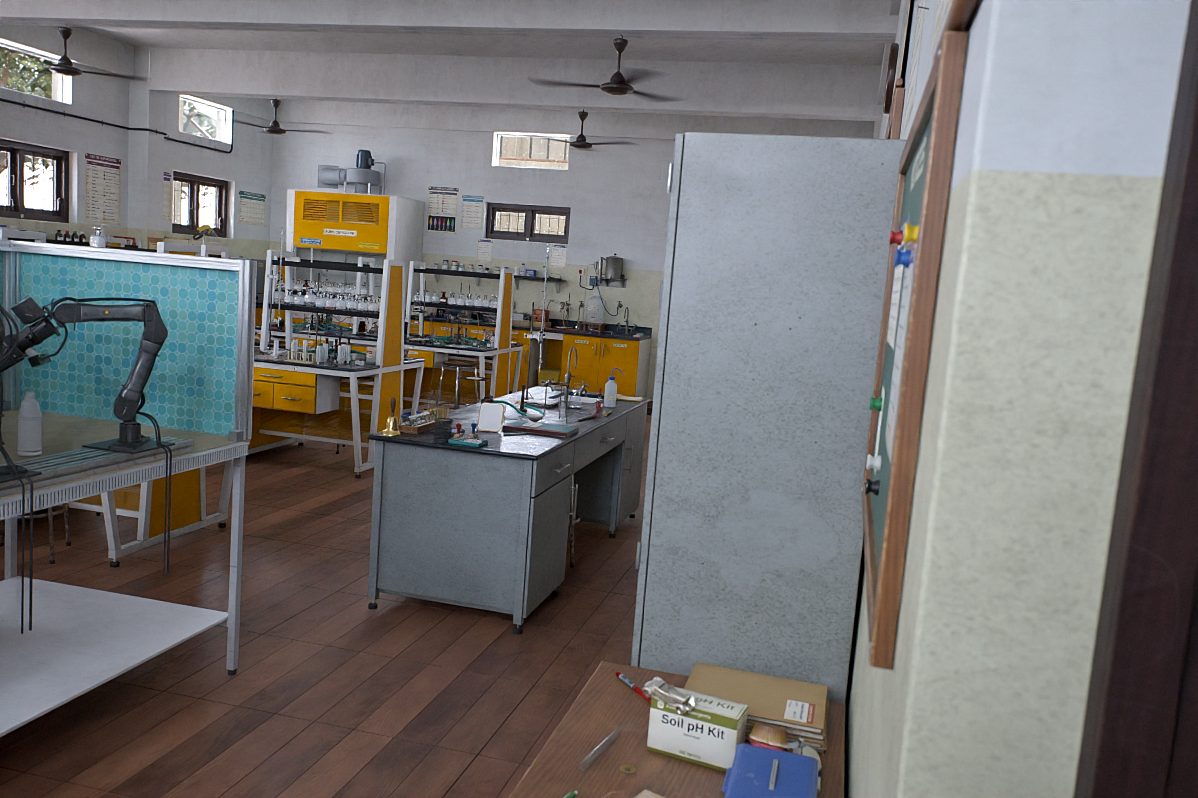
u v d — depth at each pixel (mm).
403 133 12598
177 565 4835
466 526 4286
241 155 12455
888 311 1847
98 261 3653
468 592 4316
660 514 2077
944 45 962
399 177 12674
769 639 2045
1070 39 773
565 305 12015
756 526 2028
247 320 3478
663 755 1720
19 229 9315
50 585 3803
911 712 858
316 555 5160
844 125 11186
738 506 2033
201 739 3161
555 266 12269
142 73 10424
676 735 1709
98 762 2981
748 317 1988
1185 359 728
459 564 4313
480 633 4244
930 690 851
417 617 4377
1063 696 825
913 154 1557
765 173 1951
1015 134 790
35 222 9485
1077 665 819
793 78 8771
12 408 3775
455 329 11948
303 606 4405
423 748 3208
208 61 10215
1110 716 767
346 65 9834
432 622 4330
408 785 2977
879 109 8617
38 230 9528
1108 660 767
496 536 4255
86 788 2837
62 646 3252
